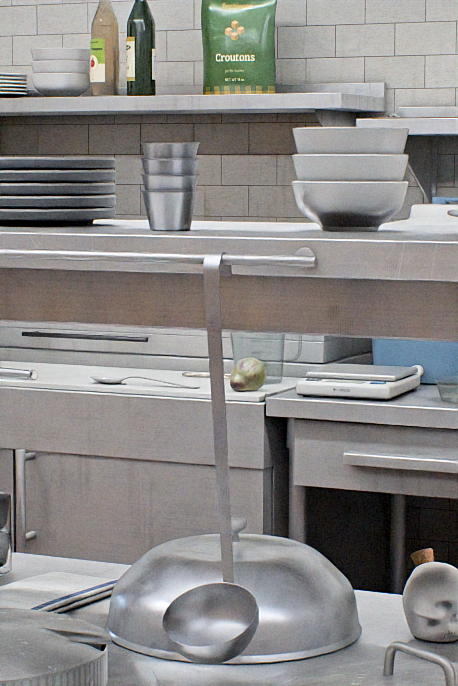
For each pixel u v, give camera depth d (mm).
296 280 1714
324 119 4155
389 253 1550
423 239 1559
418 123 3964
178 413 3764
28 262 1706
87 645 1603
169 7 4531
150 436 3798
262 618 1714
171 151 1722
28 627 1633
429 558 1811
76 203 1841
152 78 4294
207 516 3762
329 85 4348
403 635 1816
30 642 1589
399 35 4278
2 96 4544
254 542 1829
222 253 1558
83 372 4106
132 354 4208
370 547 4305
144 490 3821
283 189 4442
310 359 4016
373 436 3602
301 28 4383
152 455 3800
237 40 4251
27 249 1644
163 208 1730
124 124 4615
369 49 4313
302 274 1586
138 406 3804
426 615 1775
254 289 1734
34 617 1675
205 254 1566
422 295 1661
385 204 1717
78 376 4028
